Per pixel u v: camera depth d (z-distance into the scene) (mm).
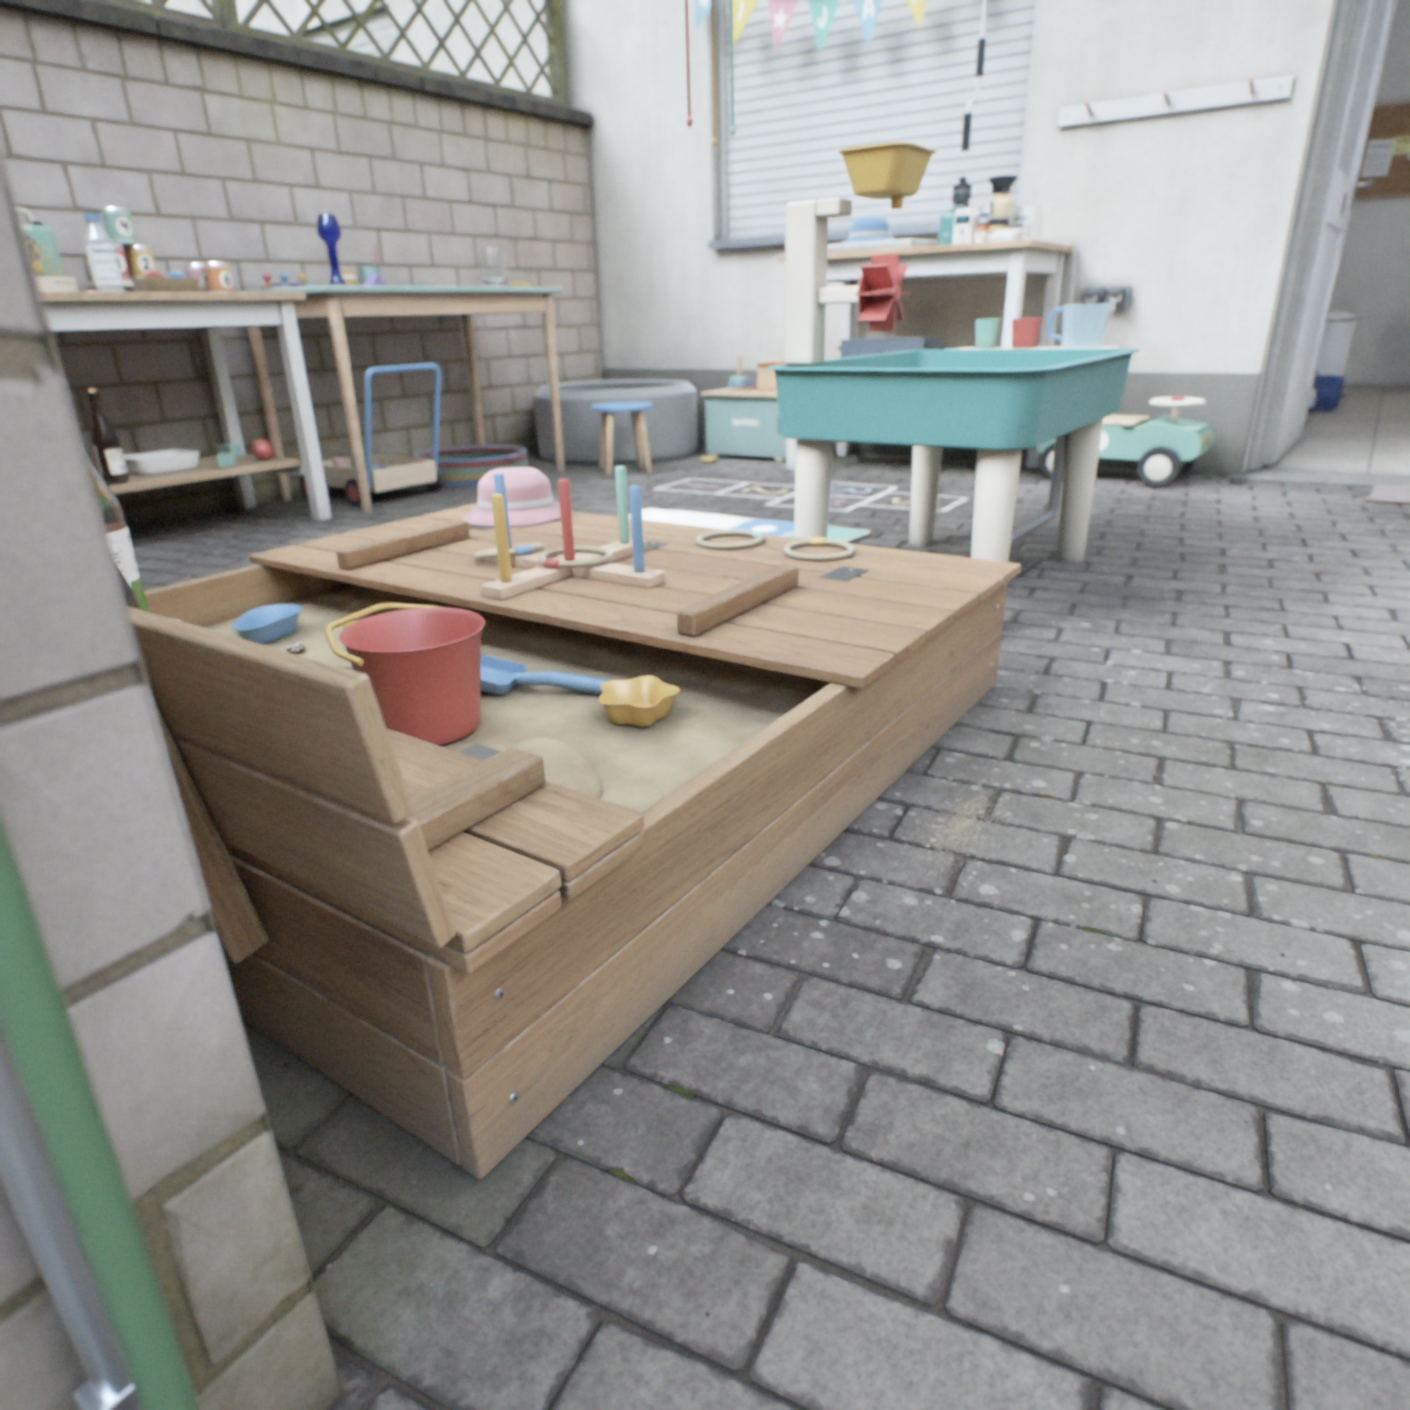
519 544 1677
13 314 326
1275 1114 745
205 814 703
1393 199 6230
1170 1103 758
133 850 399
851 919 999
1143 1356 576
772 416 4013
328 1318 613
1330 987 886
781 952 950
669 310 4527
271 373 3420
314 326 3517
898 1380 568
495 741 1157
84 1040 397
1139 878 1055
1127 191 3312
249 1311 499
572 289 4573
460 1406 562
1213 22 3026
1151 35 3128
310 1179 713
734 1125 750
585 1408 558
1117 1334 589
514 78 4587
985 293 3691
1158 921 981
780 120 3994
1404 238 6264
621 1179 705
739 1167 712
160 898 413
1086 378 1873
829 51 3788
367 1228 673
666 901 846
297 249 3404
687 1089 787
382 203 3646
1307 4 2886
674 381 4534
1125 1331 591
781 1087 785
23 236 325
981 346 2454
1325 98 3078
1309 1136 724
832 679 1088
